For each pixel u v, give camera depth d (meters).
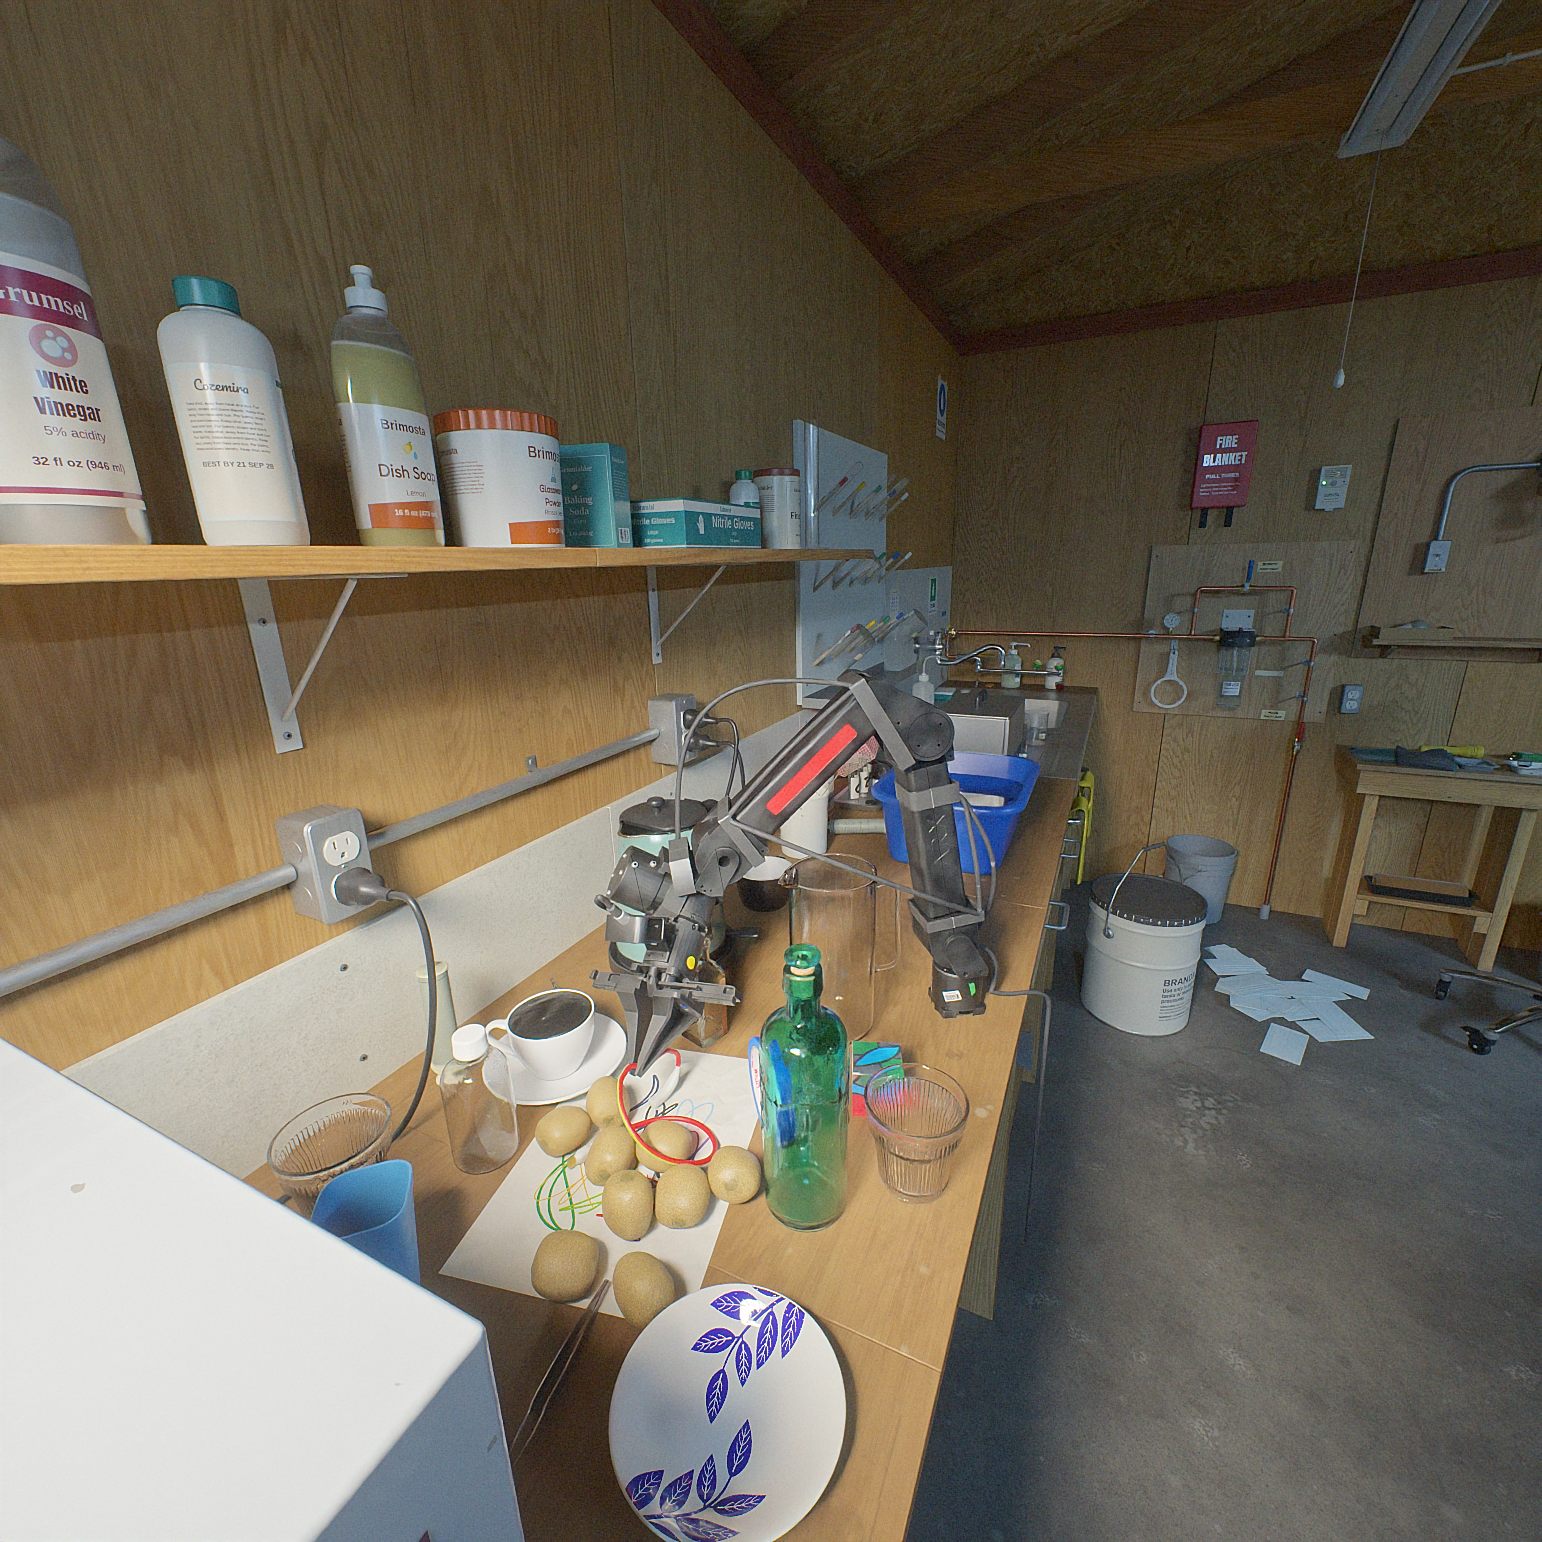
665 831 0.914
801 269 1.541
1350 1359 1.313
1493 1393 1.255
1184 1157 1.759
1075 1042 2.182
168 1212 0.237
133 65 0.527
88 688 0.540
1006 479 2.956
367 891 0.664
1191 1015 2.294
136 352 0.545
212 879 0.629
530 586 0.930
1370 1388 1.267
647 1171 0.662
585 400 0.987
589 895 1.085
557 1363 0.501
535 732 0.965
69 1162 0.258
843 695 0.711
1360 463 2.463
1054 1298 1.434
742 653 1.474
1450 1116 1.864
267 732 0.658
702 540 0.979
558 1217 0.617
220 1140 0.645
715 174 1.214
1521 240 2.228
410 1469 0.180
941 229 2.263
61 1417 0.180
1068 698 2.760
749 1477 0.431
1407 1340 1.342
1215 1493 1.132
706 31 1.151
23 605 0.503
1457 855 2.630
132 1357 0.193
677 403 1.182
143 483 0.557
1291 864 2.872
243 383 0.471
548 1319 0.534
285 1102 0.695
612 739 1.116
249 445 0.479
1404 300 2.313
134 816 0.573
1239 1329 1.369
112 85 0.518
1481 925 2.459
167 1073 0.602
